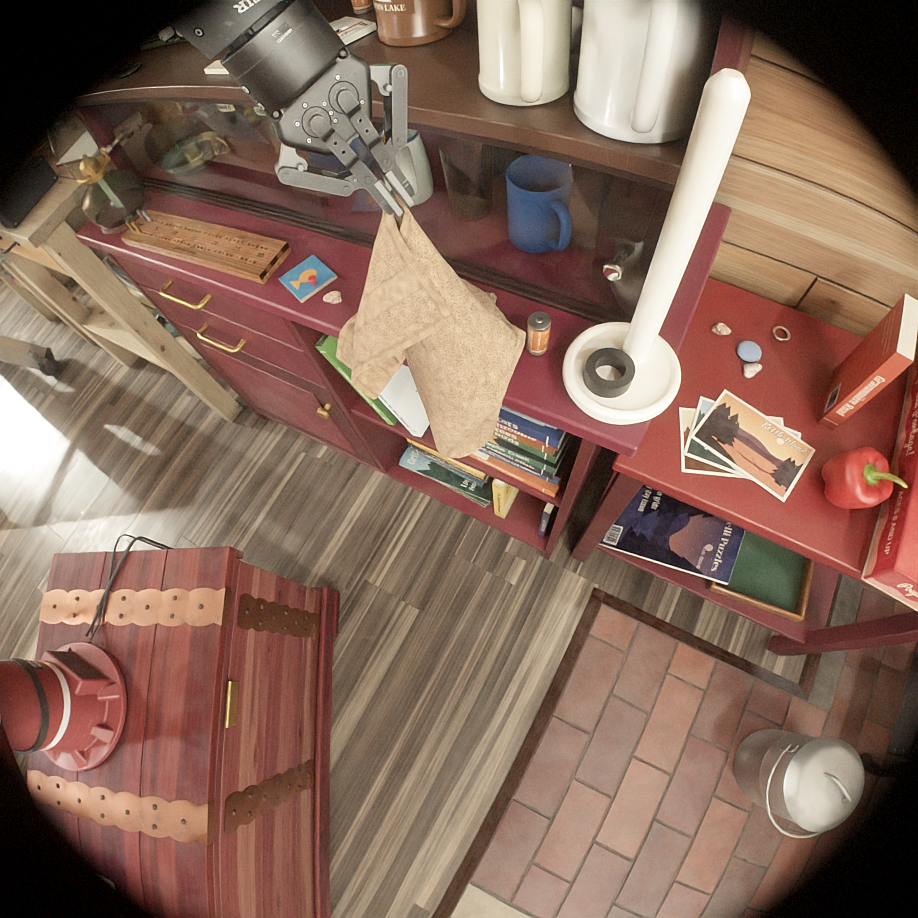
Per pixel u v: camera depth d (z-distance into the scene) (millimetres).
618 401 490
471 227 648
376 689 1135
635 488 697
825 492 569
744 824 925
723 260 709
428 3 430
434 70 443
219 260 654
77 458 1498
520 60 361
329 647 1121
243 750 724
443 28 461
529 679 1110
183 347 1291
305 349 776
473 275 612
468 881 945
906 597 497
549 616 1161
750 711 1017
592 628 1129
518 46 351
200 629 710
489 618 1173
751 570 982
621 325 521
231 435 1461
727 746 994
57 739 576
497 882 938
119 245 733
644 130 322
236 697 724
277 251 646
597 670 1091
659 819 954
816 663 1036
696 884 887
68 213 784
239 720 726
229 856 633
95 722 638
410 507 1308
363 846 1000
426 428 919
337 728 1108
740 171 577
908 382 625
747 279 715
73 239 826
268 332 788
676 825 944
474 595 1199
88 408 1577
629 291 578
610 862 930
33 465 1512
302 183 339
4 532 1420
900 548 480
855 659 1024
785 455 606
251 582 815
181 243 682
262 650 829
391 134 340
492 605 1185
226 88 489
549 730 1052
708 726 1015
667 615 1132
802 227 594
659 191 645
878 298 611
